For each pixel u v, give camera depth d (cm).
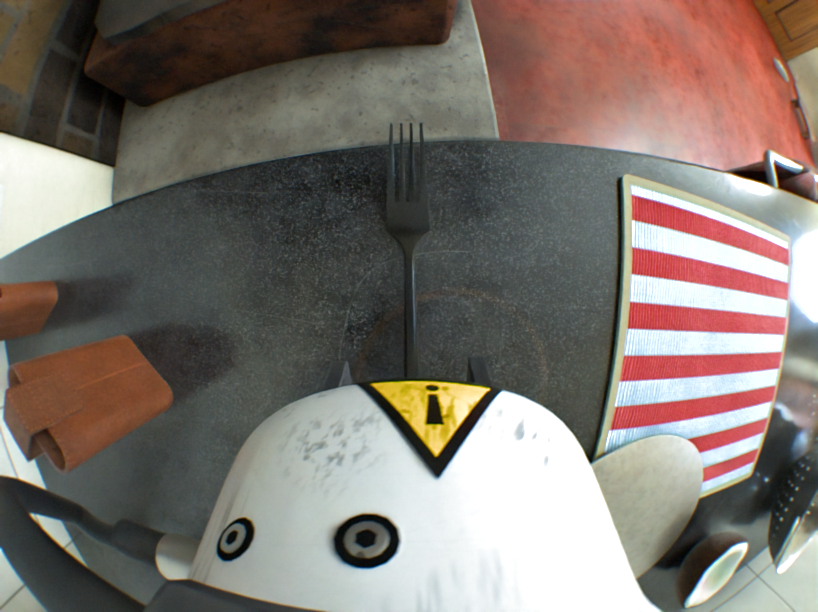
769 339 20.9
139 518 22.7
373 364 21.2
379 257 20.5
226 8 25.3
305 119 42.2
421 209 20.0
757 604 16.5
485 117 42.4
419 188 20.1
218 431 21.7
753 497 23.6
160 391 20.0
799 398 22.3
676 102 98.8
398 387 6.0
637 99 99.3
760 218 20.2
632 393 21.1
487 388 6.3
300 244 20.4
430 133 42.6
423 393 5.8
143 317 20.8
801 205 19.8
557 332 21.1
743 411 21.6
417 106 42.2
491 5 95.5
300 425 5.5
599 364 21.3
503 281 20.7
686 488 21.7
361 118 42.3
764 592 17.5
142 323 20.8
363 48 40.1
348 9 30.6
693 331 20.7
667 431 21.5
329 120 42.3
